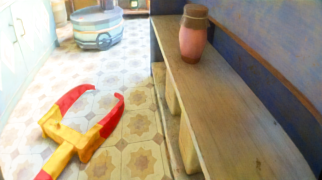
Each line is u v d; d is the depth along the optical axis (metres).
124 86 1.118
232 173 0.276
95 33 1.390
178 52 0.630
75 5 2.179
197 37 0.504
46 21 1.314
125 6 2.328
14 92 0.871
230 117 0.379
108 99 1.013
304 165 0.276
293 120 0.559
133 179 0.651
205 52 0.638
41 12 1.231
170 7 1.017
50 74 1.202
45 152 0.709
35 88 1.065
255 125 0.360
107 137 0.801
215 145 0.320
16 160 0.651
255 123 0.365
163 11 1.020
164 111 0.802
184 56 0.557
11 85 0.844
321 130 0.430
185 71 0.527
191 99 0.424
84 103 0.977
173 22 0.917
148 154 0.740
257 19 0.417
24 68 0.991
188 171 0.549
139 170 0.682
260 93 0.741
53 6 1.857
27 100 0.967
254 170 0.279
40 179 0.541
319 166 0.423
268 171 0.275
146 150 0.755
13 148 0.695
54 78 1.164
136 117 0.908
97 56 1.436
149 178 0.658
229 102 0.419
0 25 0.725
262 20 0.399
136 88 1.106
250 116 0.382
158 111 0.948
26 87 1.053
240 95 0.442
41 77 1.168
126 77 1.201
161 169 0.689
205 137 0.335
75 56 1.429
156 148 0.765
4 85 0.775
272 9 0.362
